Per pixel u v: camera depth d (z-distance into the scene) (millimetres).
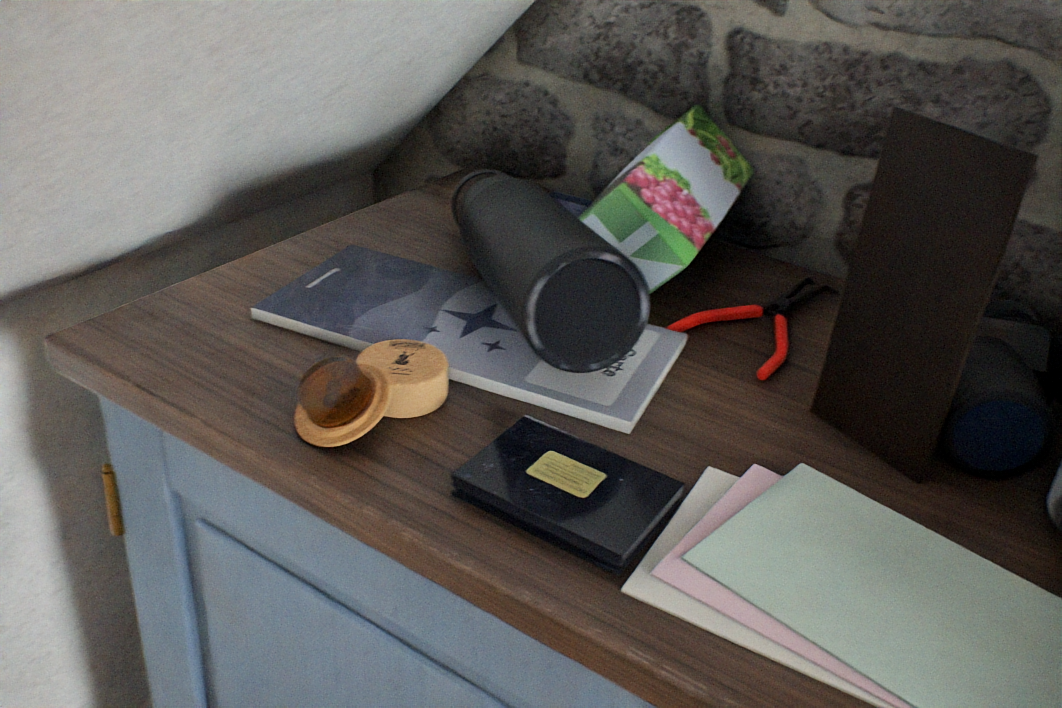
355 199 937
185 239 778
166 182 644
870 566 423
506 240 525
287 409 500
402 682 507
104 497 798
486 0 704
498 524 435
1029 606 409
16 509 729
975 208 428
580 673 420
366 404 474
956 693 365
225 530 556
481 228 575
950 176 435
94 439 769
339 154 826
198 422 487
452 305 597
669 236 602
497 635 442
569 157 812
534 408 519
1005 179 413
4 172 497
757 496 463
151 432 546
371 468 463
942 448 517
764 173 722
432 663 487
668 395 541
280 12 523
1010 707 361
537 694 442
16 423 704
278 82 607
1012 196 412
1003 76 609
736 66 702
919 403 475
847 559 426
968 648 386
